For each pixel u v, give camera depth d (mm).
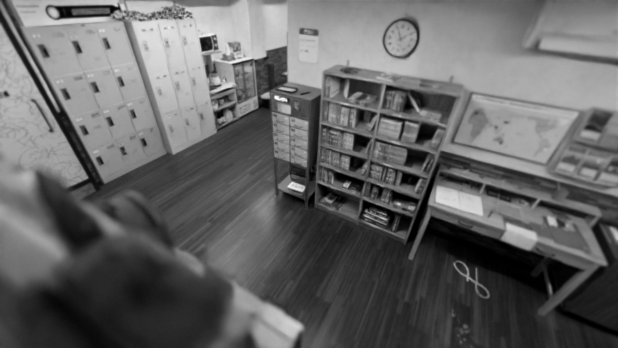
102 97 3032
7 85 2305
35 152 2606
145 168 3666
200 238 2686
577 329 2076
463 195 2239
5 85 2295
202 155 4002
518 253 2484
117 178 3456
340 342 1937
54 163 2766
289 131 2630
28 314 578
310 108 2374
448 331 2028
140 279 555
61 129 2726
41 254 635
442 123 1971
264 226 2854
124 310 540
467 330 2039
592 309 1979
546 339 2006
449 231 2738
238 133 4650
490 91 1972
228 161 3891
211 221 2886
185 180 3474
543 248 1882
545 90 1814
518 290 2336
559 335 2034
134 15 2978
